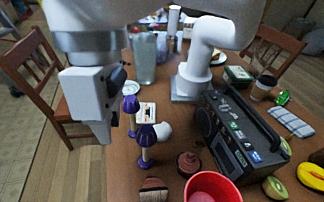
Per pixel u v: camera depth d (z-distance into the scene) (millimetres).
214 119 419
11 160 1118
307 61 2389
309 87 1905
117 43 167
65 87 156
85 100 163
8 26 1514
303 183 404
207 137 472
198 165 398
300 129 524
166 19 2378
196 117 526
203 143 487
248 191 399
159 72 773
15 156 1140
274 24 2831
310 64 2325
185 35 1012
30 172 1064
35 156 1146
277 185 378
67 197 968
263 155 325
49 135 1277
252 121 390
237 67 722
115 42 164
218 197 363
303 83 1962
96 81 156
